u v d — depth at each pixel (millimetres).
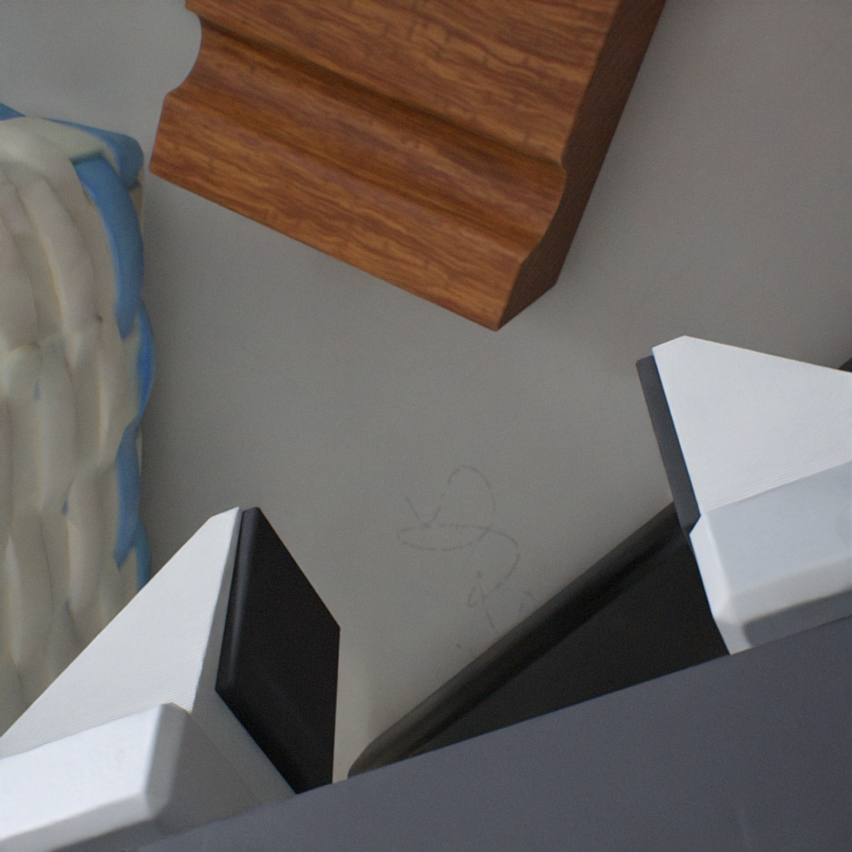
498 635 301
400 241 237
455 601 302
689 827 73
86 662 124
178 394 312
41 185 246
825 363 251
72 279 245
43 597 253
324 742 129
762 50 236
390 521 301
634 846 74
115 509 284
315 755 126
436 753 86
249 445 309
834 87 233
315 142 242
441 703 294
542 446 280
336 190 238
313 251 285
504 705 281
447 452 289
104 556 283
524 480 284
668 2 239
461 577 299
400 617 310
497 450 284
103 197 260
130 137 275
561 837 76
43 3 289
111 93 290
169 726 106
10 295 226
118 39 285
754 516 94
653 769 77
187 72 281
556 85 216
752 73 238
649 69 244
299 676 130
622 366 267
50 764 107
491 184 236
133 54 285
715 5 236
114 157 267
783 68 235
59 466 248
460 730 288
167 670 117
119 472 281
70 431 249
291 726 123
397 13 222
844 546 88
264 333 297
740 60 238
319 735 129
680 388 118
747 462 105
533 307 270
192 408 312
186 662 117
